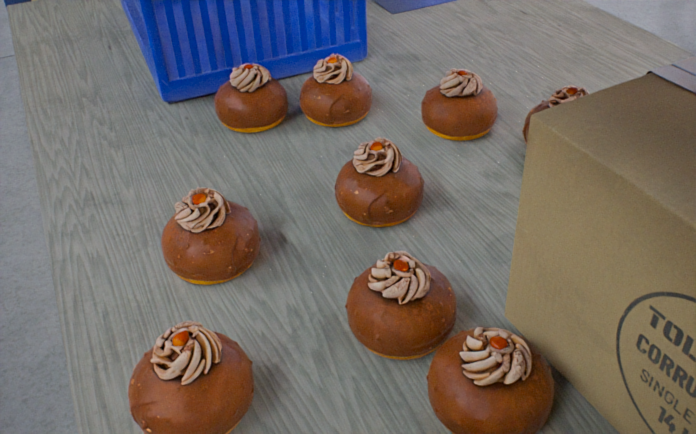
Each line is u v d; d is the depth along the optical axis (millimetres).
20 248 1012
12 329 883
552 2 1156
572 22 1087
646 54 987
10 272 970
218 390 484
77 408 530
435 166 778
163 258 667
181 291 630
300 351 568
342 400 528
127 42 1082
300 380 544
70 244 689
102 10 1194
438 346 559
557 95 761
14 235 1037
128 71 999
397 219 681
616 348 463
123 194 754
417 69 973
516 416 466
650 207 400
